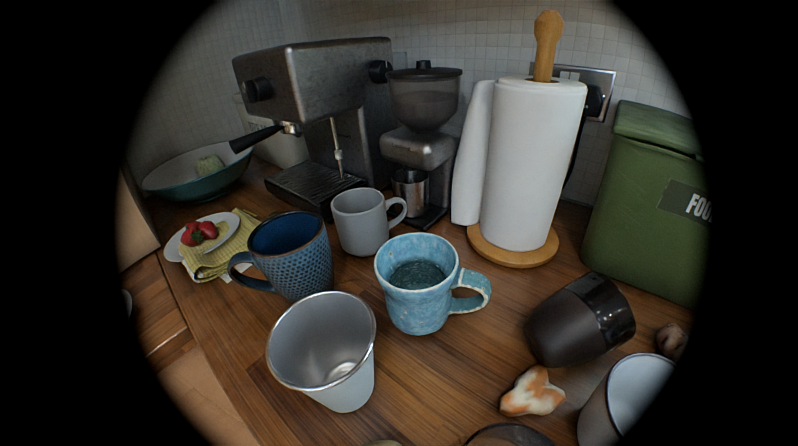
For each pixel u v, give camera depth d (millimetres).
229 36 677
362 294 357
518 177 322
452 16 480
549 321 242
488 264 392
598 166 457
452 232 459
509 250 389
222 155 721
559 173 315
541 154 296
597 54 371
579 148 464
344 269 398
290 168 609
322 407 242
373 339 192
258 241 303
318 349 252
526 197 332
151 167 635
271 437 217
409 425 227
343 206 413
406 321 281
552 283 355
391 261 310
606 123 415
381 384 260
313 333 243
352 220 357
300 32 757
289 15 747
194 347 348
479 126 381
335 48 373
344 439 218
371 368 218
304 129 487
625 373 193
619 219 302
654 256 294
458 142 434
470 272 269
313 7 674
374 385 259
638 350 262
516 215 352
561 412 224
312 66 356
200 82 667
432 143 389
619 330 219
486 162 403
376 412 238
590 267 365
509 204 348
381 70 428
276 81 370
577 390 239
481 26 459
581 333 225
